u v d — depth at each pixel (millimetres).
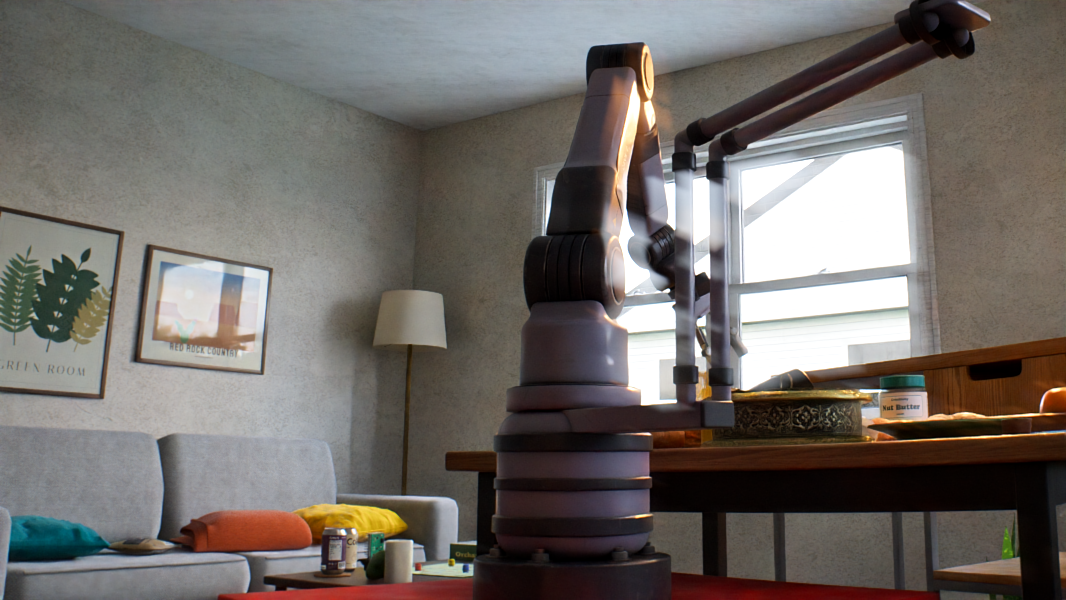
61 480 3195
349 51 4352
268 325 4384
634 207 1500
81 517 3218
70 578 2684
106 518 3290
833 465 1137
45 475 3157
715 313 956
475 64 4537
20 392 3401
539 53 4436
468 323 4922
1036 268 3660
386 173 5139
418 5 3939
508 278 4864
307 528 3470
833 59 864
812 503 1179
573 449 1008
